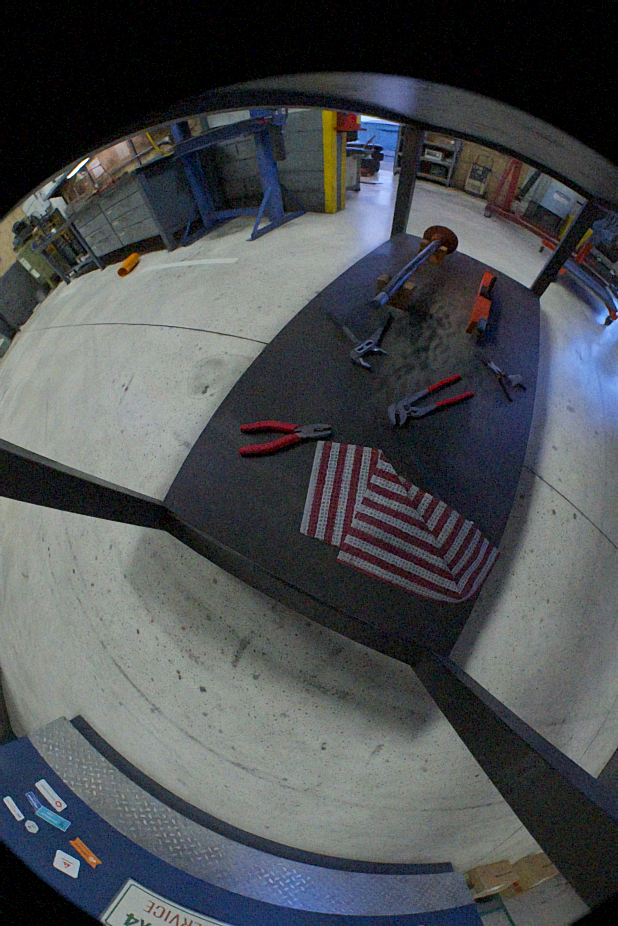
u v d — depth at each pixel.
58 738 0.391
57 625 0.660
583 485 0.730
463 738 0.240
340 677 0.665
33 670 0.619
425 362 0.548
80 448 0.745
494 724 0.212
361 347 0.538
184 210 0.685
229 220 0.977
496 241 0.973
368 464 0.510
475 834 0.548
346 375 0.541
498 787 0.140
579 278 0.728
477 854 0.511
